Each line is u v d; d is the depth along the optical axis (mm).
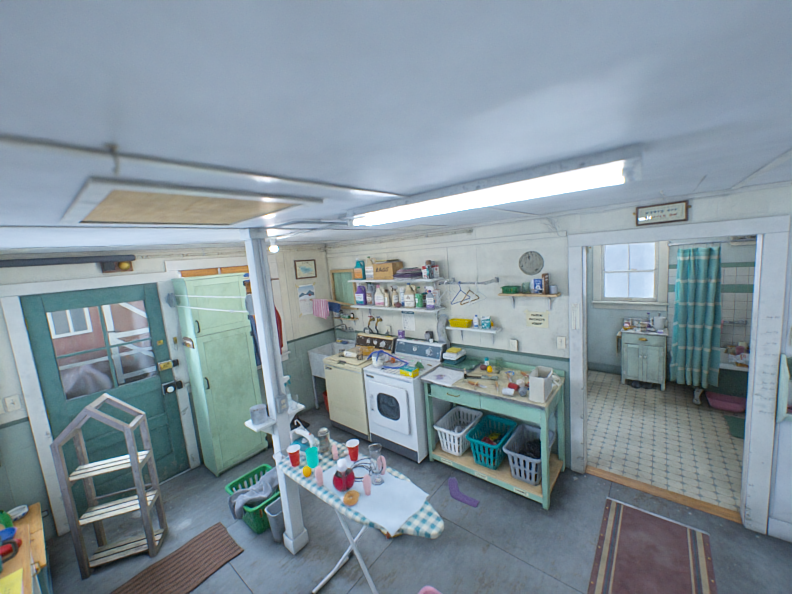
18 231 1465
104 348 2901
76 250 2617
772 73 528
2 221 1211
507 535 2353
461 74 454
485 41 385
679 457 3016
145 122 519
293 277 4375
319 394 4626
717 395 3918
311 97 483
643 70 484
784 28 408
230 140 620
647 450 3150
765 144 996
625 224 2446
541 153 890
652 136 818
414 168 938
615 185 1557
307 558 2301
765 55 470
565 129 713
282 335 4117
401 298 3837
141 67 381
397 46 381
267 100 481
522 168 1048
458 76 458
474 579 2060
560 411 2879
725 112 690
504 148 816
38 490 2603
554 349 2917
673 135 824
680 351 3721
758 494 2189
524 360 3111
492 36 377
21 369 2508
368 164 859
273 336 2170
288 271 4314
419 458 3194
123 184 819
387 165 883
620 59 449
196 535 2581
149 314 3149
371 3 313
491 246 3148
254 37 346
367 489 1668
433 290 3545
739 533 2222
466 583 2040
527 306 3013
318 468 1770
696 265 3632
